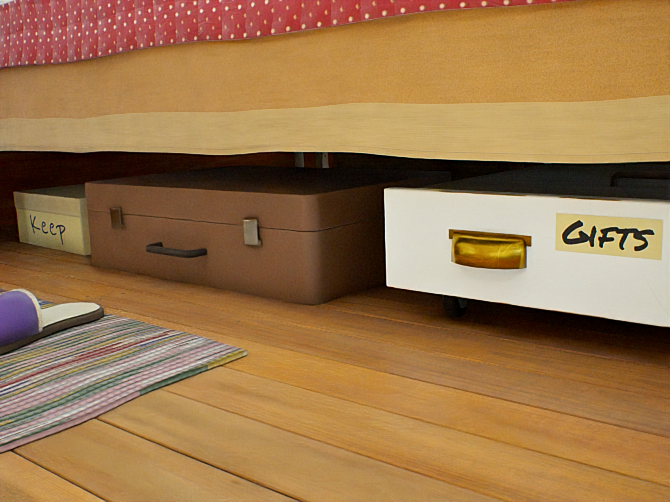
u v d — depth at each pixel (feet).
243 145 3.323
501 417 2.170
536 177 3.488
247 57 3.228
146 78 3.683
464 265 2.796
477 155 2.606
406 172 4.369
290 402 2.342
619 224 2.487
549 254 2.664
